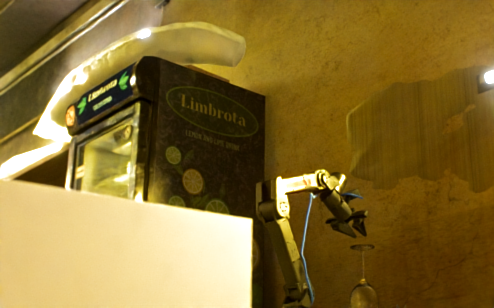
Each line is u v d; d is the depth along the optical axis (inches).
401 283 108.83
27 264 35.26
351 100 125.06
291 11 142.71
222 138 128.57
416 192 110.47
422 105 113.18
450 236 104.27
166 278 38.40
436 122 110.48
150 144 119.07
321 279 121.09
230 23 157.51
